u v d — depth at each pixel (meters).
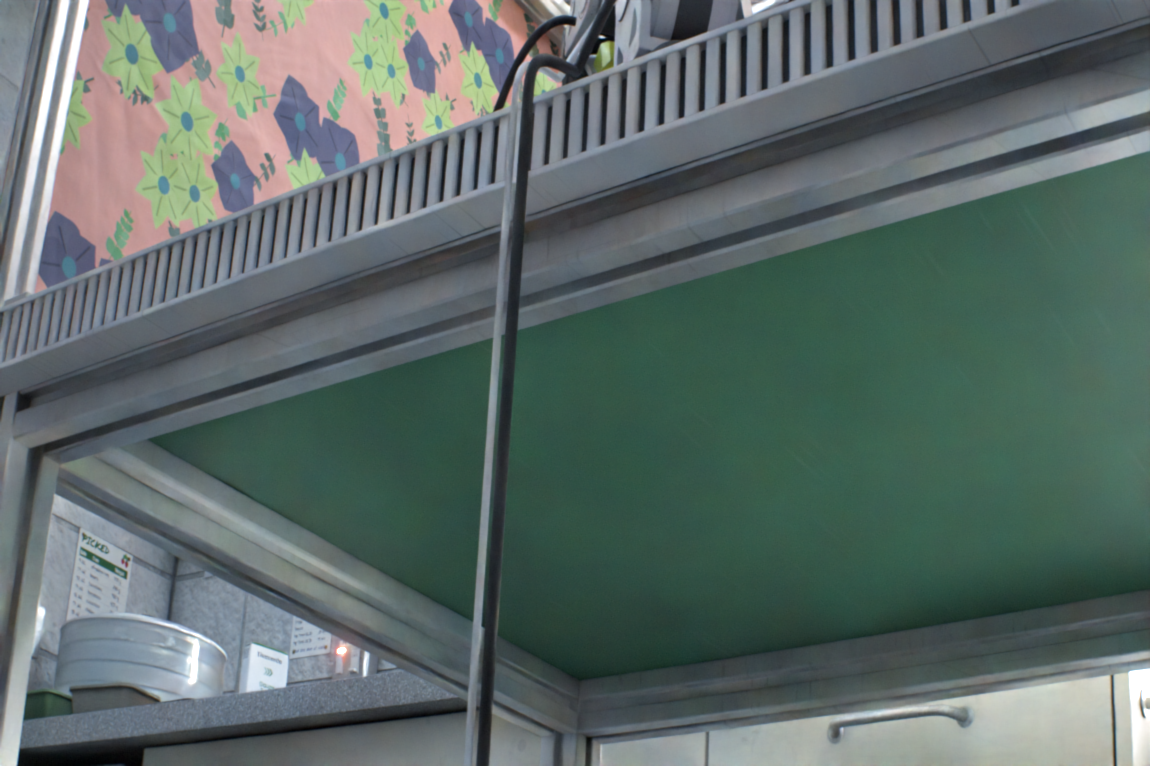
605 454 1.289
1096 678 1.741
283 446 1.315
